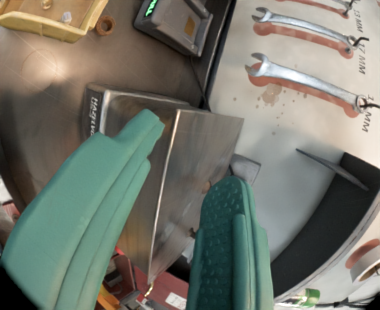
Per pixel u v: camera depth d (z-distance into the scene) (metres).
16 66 0.062
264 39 0.242
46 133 0.131
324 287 0.138
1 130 0.059
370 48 0.121
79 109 0.173
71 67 0.140
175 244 0.153
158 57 0.273
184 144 0.092
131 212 0.120
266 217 0.256
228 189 0.065
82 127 0.164
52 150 0.145
